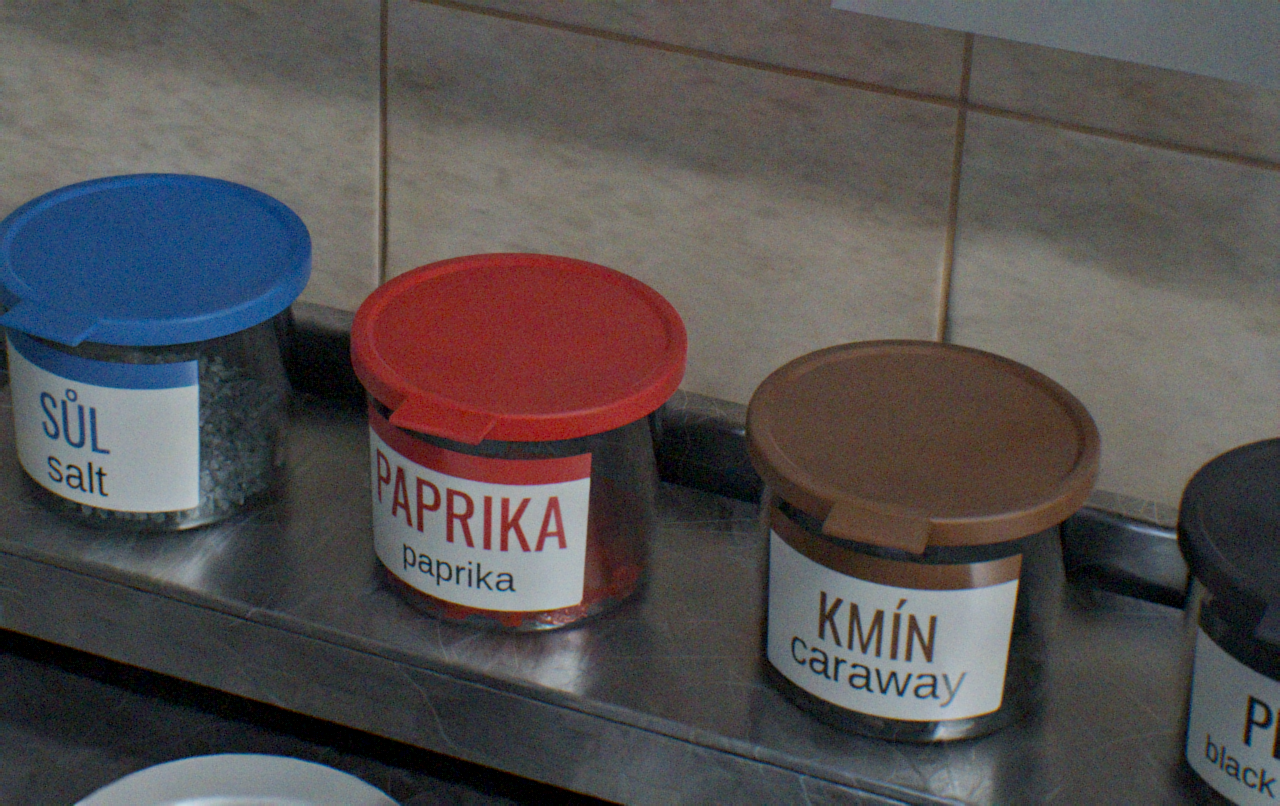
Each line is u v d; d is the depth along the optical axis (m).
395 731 1.039
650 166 1.136
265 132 1.197
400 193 1.184
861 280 1.120
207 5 1.185
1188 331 1.078
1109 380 1.097
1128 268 1.077
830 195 1.112
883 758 0.980
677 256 1.147
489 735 1.024
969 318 1.109
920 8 1.066
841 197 1.111
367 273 1.204
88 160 1.236
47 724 1.078
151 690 1.096
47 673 1.104
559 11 1.126
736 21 1.100
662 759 1.000
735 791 0.994
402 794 1.049
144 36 1.202
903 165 1.096
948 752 0.983
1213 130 1.046
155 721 1.081
